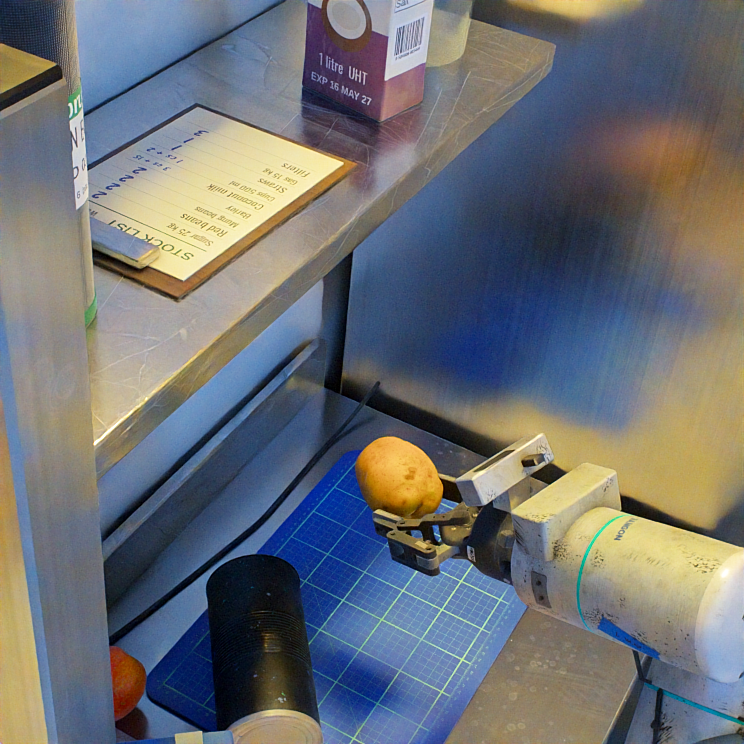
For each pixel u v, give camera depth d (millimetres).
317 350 1617
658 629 895
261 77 1120
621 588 918
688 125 1249
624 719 1761
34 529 319
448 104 1109
